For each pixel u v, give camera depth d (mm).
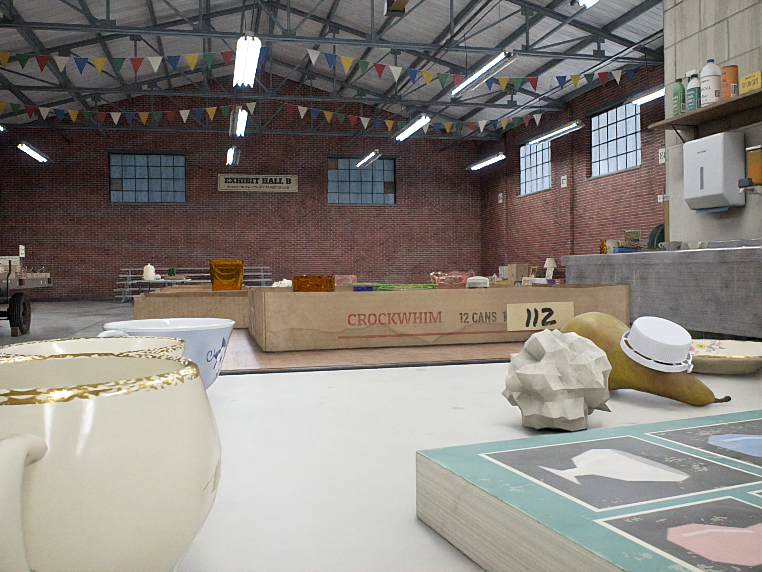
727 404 497
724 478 235
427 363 759
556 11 14169
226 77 22970
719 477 237
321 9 17084
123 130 22283
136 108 22363
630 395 539
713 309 2543
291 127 23475
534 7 13818
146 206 22481
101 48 17253
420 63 18557
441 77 13616
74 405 170
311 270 23707
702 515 201
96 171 22126
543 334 427
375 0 15827
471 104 18139
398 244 24369
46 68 17489
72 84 19221
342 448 392
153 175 22667
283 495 310
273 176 23349
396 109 23736
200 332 505
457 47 13475
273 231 23403
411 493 311
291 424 455
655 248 3526
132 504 173
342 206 23906
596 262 3322
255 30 19083
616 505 211
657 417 459
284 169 23446
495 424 447
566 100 18456
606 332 538
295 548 250
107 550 171
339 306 882
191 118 22750
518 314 940
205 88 16661
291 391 580
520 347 881
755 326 2341
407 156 24386
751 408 482
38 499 162
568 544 186
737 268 2419
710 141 3300
